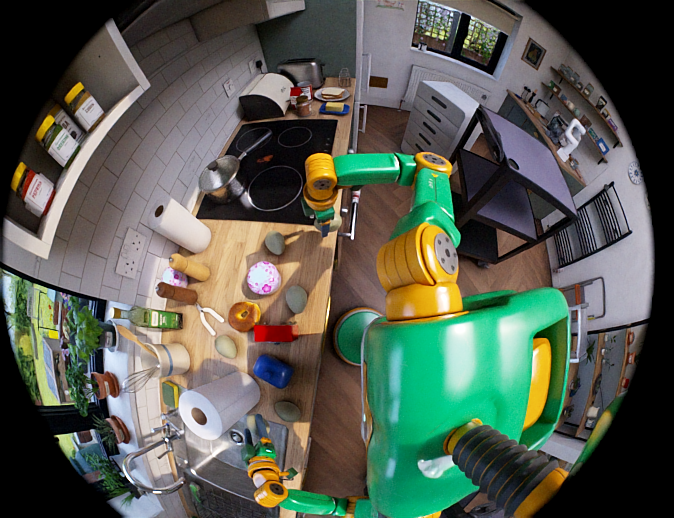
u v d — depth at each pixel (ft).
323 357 4.454
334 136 2.499
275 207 2.194
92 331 0.841
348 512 0.589
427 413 0.371
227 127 2.590
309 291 1.925
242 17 0.924
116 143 0.893
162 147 1.508
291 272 1.988
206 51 1.339
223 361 1.753
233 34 1.543
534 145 1.951
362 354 0.956
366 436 0.647
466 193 3.023
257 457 0.875
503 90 3.922
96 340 0.898
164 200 1.479
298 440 1.482
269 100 2.405
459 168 3.310
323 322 1.835
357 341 3.973
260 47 2.384
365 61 5.044
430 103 3.680
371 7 2.622
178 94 1.371
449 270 0.549
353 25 1.891
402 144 5.838
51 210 0.200
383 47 4.260
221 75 1.896
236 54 1.917
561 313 0.400
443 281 0.536
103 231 1.017
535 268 4.620
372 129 6.524
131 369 1.250
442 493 0.250
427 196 0.770
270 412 1.587
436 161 0.944
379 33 3.684
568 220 1.781
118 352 1.247
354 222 2.778
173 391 1.545
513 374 0.372
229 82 2.114
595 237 2.199
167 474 1.067
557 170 1.788
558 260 3.973
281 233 2.117
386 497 0.308
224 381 1.355
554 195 1.616
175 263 1.507
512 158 1.800
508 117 4.517
